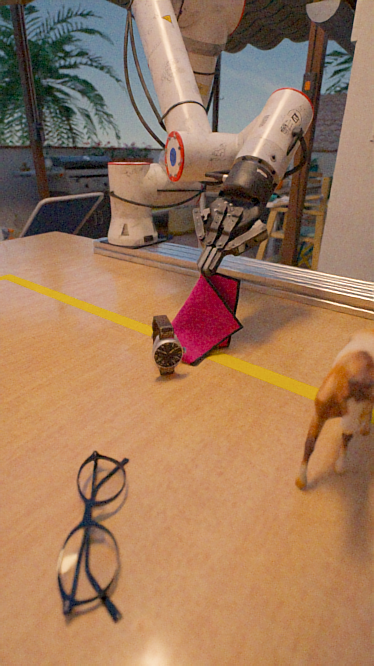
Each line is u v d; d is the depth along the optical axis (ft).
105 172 12.397
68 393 1.525
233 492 1.087
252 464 1.186
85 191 11.823
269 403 1.479
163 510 1.029
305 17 10.389
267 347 1.907
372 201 4.285
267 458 1.210
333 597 0.825
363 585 0.848
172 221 15.543
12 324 2.127
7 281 2.832
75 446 1.250
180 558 0.906
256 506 1.044
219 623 0.777
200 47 2.492
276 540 0.950
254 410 1.437
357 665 0.710
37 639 0.745
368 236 4.451
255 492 1.087
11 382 1.592
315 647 0.738
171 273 3.056
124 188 3.128
